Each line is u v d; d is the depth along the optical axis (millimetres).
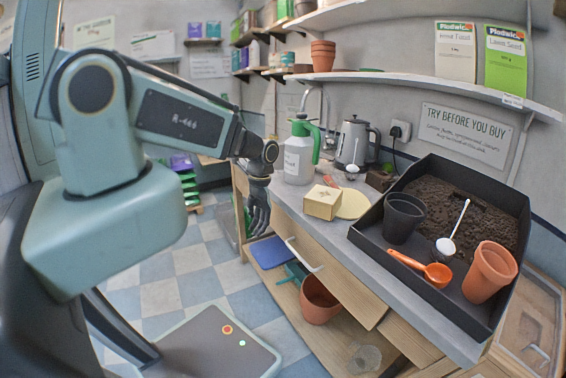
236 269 1406
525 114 254
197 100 300
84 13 1024
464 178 459
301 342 888
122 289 1113
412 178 530
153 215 213
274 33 1246
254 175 528
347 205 568
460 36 292
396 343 306
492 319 153
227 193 2481
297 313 891
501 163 382
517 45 150
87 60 131
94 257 161
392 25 610
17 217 121
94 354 122
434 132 613
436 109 579
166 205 227
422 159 527
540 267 210
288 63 1150
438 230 395
